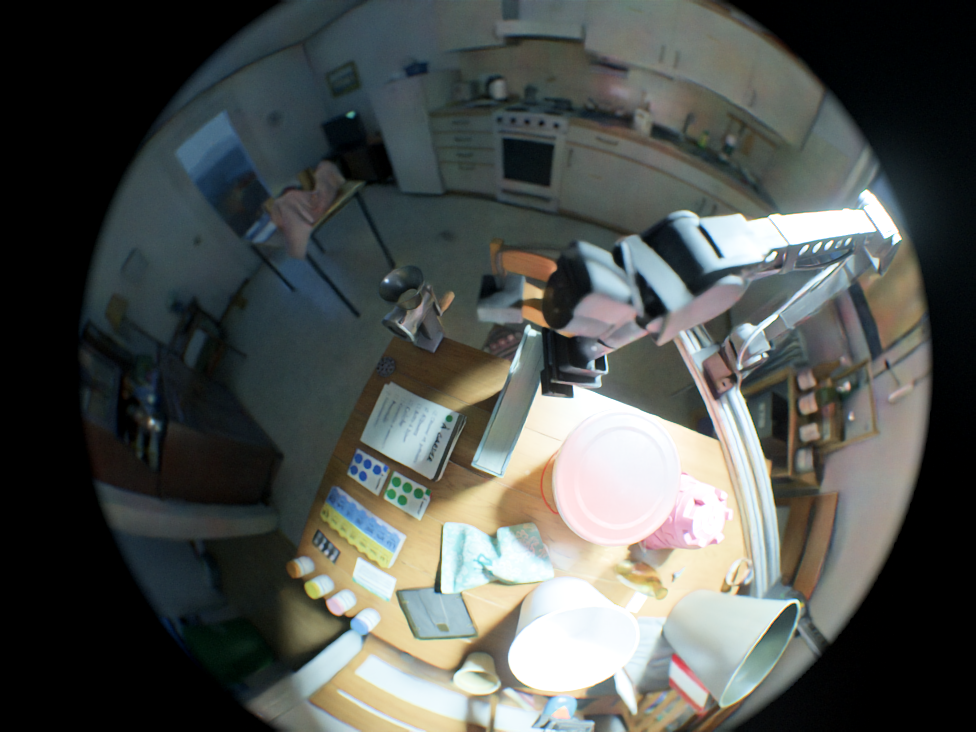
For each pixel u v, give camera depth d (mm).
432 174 1828
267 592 769
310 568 376
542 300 225
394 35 734
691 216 145
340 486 482
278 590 802
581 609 360
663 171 1132
